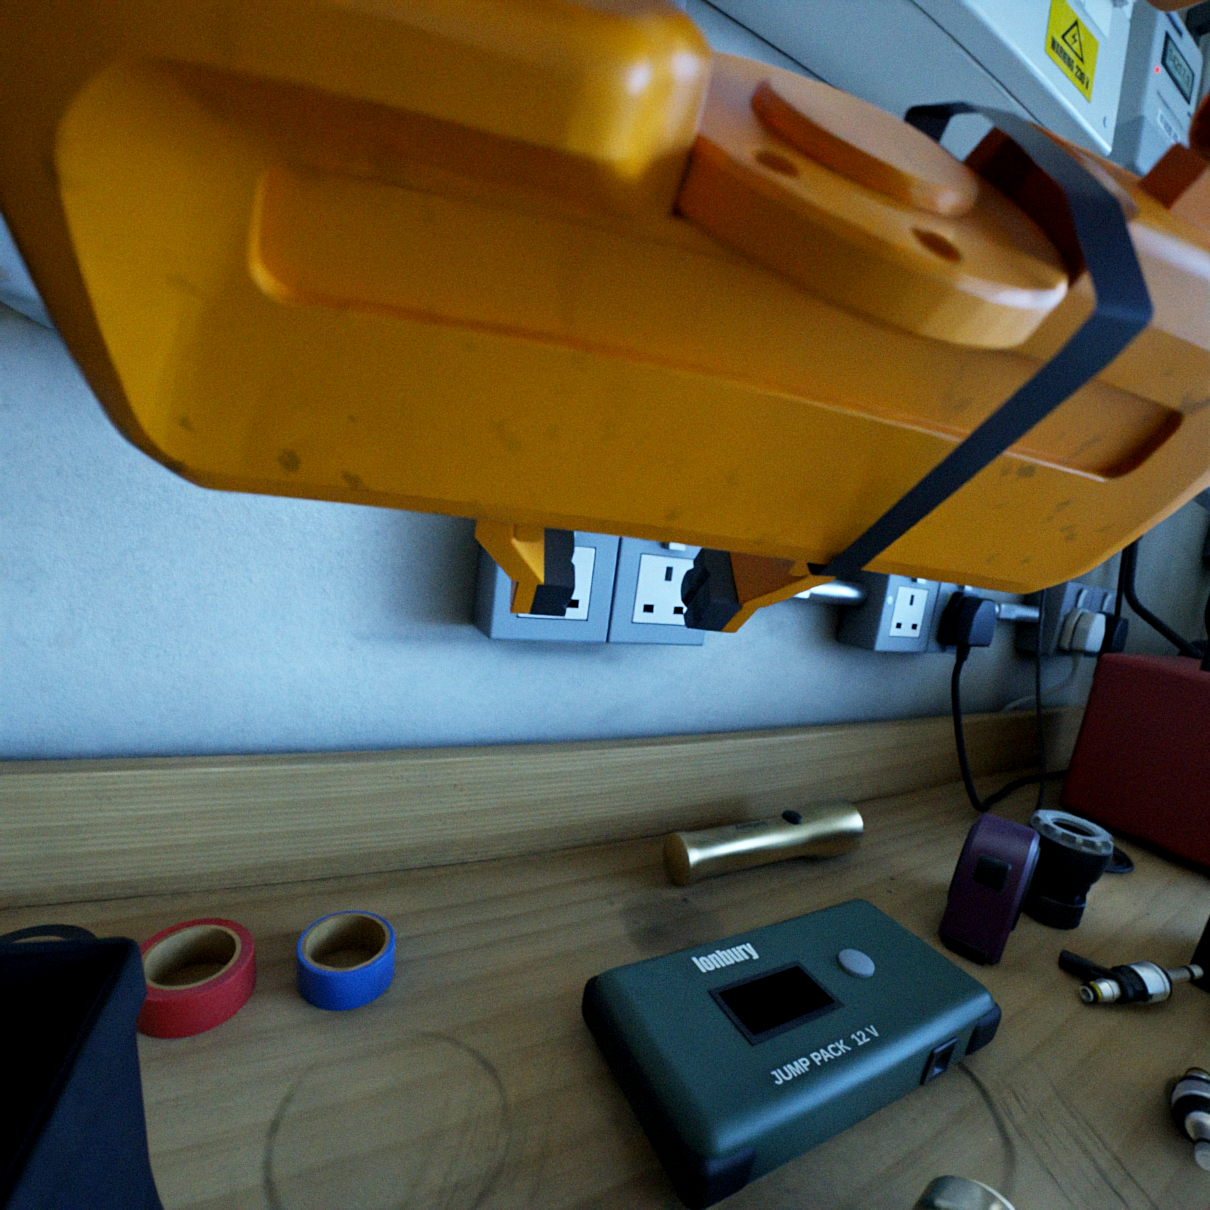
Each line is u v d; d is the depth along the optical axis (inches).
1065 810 20.74
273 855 11.27
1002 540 4.37
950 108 3.11
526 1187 6.49
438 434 3.25
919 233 2.19
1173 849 16.90
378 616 12.50
